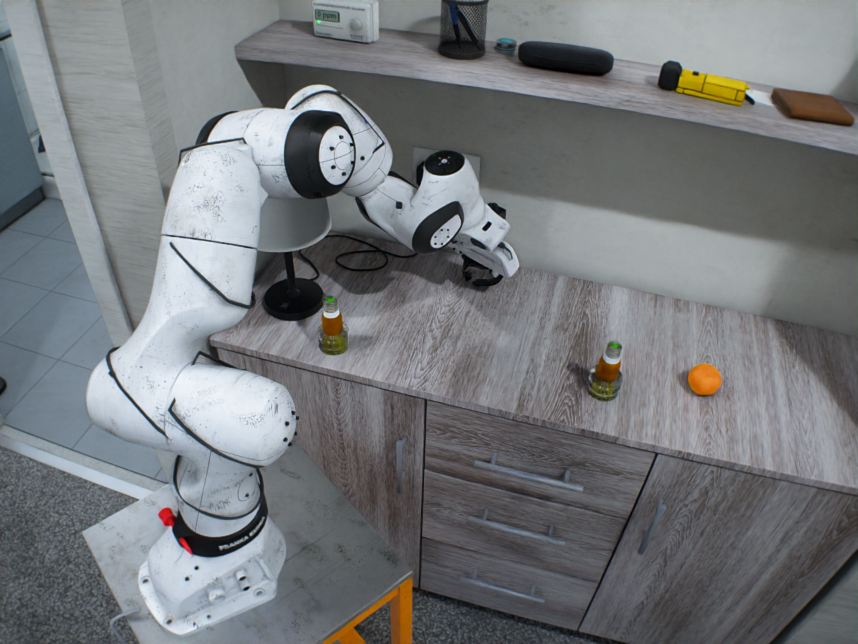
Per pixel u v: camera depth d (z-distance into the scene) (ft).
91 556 5.696
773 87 3.497
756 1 3.275
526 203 4.487
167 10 3.065
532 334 4.206
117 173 3.399
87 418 6.950
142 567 3.034
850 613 3.967
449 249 4.918
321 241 4.944
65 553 5.695
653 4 3.455
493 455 3.954
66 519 5.975
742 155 3.828
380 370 3.922
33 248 9.413
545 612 5.056
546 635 5.327
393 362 3.977
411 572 3.124
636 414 3.703
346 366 3.939
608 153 4.088
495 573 4.877
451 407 3.826
